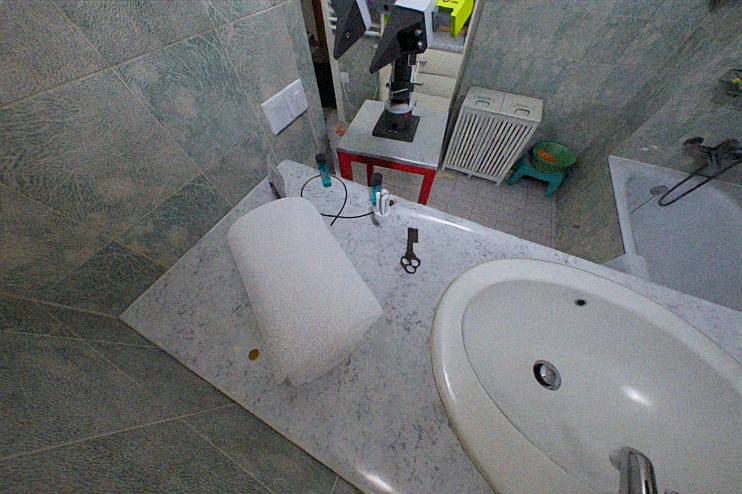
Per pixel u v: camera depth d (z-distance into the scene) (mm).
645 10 1115
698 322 440
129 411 230
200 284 488
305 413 364
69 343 286
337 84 2133
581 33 1260
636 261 950
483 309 520
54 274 350
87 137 331
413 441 345
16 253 310
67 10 280
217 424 288
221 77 468
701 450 382
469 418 351
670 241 1376
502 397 446
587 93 1441
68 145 318
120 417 217
